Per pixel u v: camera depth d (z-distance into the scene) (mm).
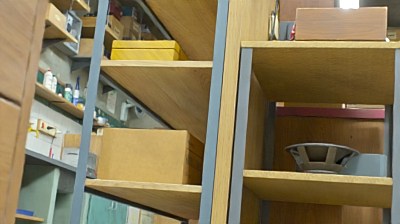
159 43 1892
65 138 5972
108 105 7060
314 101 2252
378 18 1696
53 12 5168
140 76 1918
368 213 2200
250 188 1922
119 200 2057
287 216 2263
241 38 1780
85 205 5152
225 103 1725
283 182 1715
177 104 2228
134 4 7304
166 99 2171
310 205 2253
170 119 2483
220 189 1671
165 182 1770
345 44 1687
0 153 546
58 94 5882
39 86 5199
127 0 7207
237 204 1654
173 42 1882
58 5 5575
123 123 7540
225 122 1712
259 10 2079
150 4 2269
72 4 5523
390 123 2192
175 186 1704
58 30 5305
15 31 564
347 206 2223
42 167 4643
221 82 1741
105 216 5522
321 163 1714
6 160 556
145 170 1795
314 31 1730
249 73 1733
